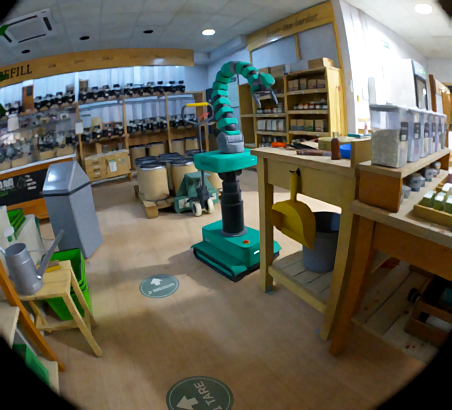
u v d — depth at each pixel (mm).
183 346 1050
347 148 1013
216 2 2955
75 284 1038
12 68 3009
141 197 3147
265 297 1418
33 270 764
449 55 3526
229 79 1649
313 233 1026
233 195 1707
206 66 6726
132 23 3274
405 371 603
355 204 718
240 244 1639
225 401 706
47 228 2505
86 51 3989
